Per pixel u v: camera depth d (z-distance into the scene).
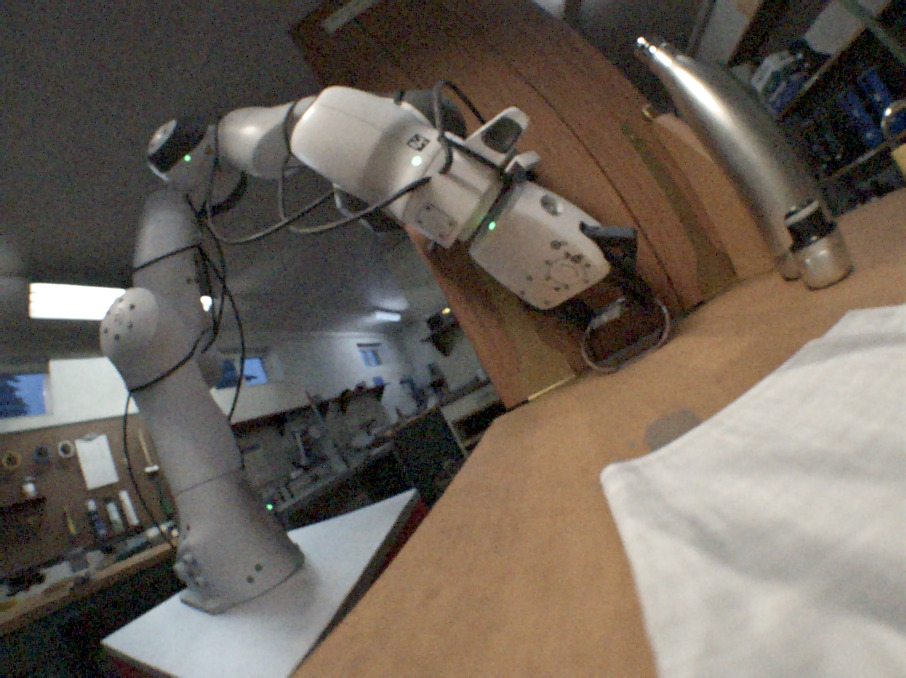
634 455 0.113
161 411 0.250
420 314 2.609
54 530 0.534
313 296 2.723
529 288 0.277
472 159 0.199
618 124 0.312
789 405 0.058
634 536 0.059
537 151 0.351
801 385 0.059
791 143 0.756
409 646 0.062
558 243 0.218
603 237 0.211
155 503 1.165
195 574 0.226
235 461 0.306
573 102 0.325
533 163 0.276
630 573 0.055
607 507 0.091
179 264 0.331
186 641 0.131
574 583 0.064
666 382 0.168
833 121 0.462
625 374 0.249
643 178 0.315
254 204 1.370
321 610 0.174
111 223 0.821
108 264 0.971
